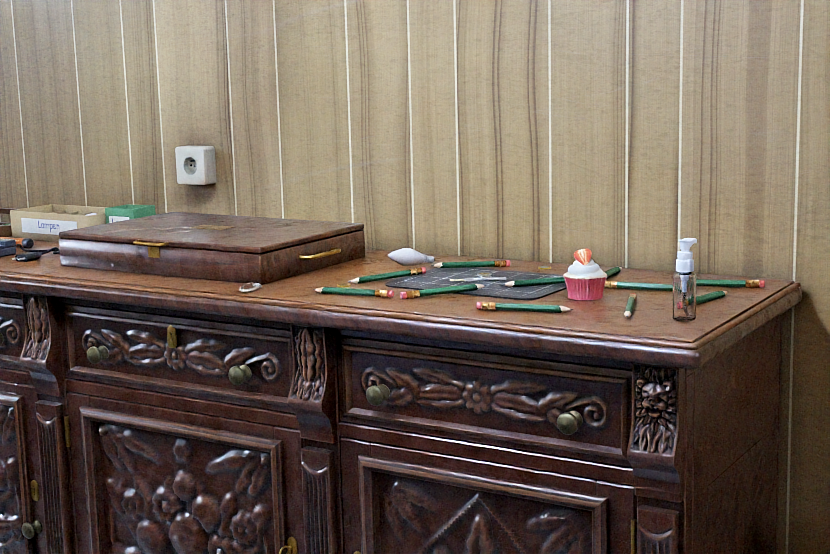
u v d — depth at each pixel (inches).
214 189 112.40
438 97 99.03
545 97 94.28
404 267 95.07
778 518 90.21
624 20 90.13
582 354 72.72
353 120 103.52
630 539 75.20
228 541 92.43
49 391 98.89
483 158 97.83
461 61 97.46
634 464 73.01
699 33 87.49
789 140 85.48
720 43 86.84
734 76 86.71
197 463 93.15
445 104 98.80
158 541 95.84
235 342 89.18
